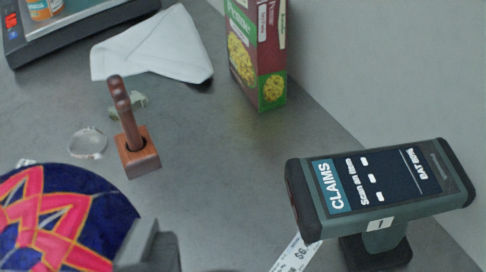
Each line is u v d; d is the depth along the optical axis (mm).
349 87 539
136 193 525
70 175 128
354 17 468
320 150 563
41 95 675
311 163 358
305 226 318
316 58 581
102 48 741
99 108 642
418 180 343
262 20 509
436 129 421
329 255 455
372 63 475
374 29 446
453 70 366
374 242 412
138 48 732
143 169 538
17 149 587
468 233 428
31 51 726
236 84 666
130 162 526
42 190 116
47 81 702
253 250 464
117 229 124
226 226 488
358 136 566
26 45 712
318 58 577
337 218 320
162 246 113
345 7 475
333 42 528
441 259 440
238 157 561
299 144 572
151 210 506
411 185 340
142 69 699
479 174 384
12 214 107
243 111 622
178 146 579
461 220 433
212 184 531
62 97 667
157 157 536
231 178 537
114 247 120
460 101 373
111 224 123
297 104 628
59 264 105
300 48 609
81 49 766
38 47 730
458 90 370
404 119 464
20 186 117
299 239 470
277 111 619
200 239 476
